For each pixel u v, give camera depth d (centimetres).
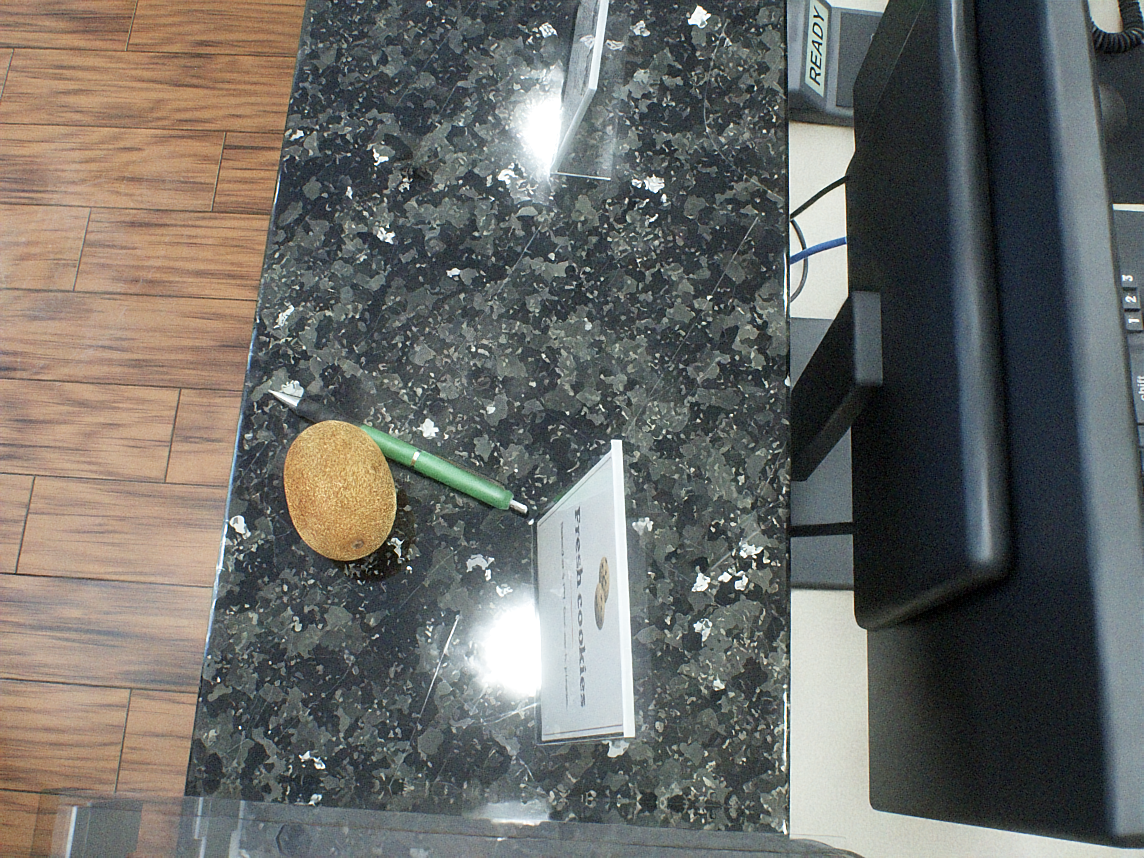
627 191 57.2
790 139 93.6
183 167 178.4
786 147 58.1
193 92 182.7
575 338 54.8
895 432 58.5
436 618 50.6
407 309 55.2
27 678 153.9
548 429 53.3
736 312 55.2
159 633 155.9
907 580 54.9
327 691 49.6
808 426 73.0
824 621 81.4
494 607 50.8
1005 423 48.2
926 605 54.3
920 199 56.1
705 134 58.3
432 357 54.4
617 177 57.5
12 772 150.0
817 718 79.3
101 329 169.8
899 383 58.3
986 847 76.6
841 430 70.0
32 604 157.0
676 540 51.7
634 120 58.5
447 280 55.7
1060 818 40.6
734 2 60.8
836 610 81.6
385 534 48.2
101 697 153.2
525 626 50.5
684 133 58.3
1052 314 44.2
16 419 165.4
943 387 50.9
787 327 55.0
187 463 163.4
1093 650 39.0
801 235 90.4
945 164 52.4
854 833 76.9
